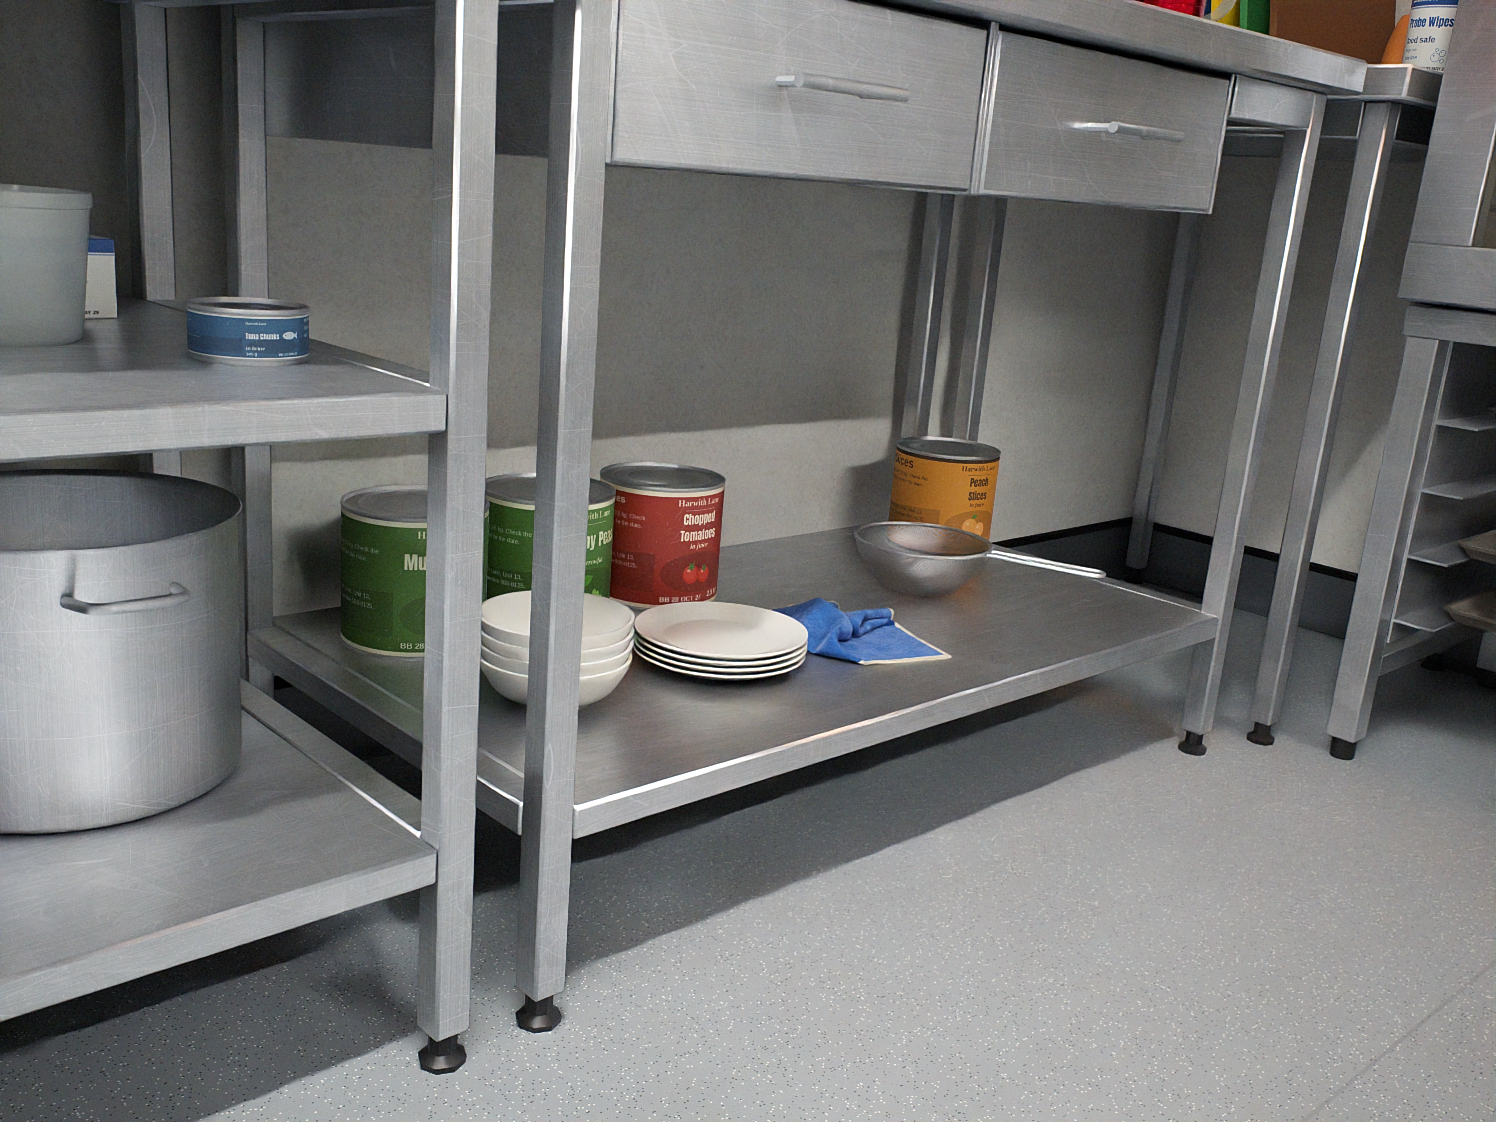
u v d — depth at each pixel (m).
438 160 0.948
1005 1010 1.277
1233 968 1.382
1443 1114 1.182
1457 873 1.629
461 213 0.945
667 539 1.660
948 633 1.695
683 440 1.958
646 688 1.433
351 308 1.571
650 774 1.229
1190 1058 1.229
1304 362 2.539
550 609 1.085
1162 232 2.654
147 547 1.021
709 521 1.685
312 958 1.271
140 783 1.062
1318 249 2.495
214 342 1.003
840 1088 1.148
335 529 1.625
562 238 1.013
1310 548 1.910
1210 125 1.547
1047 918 1.448
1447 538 1.963
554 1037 1.184
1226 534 1.839
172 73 1.382
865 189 2.081
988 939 1.397
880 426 2.238
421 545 1.425
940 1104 1.138
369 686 1.379
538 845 1.140
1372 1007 1.334
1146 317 2.690
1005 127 1.310
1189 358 2.701
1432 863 1.650
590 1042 1.181
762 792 1.690
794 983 1.292
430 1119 1.072
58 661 1.006
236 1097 1.080
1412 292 1.760
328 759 1.207
